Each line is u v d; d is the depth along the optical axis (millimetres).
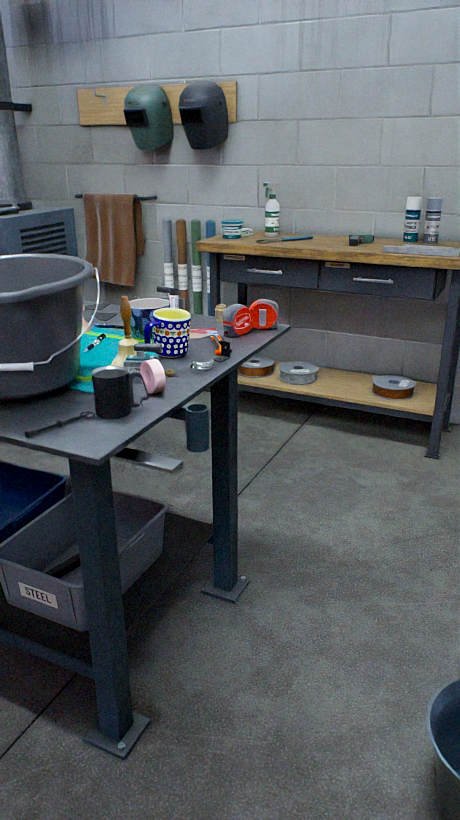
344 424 3237
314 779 1452
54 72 3523
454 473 2756
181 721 1601
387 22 2722
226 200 3340
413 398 2968
